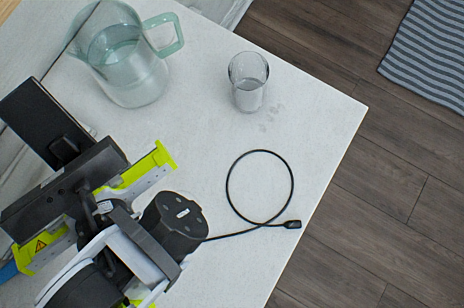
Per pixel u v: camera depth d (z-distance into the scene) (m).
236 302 0.872
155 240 0.489
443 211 1.801
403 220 1.789
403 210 1.799
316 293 1.710
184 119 0.967
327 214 1.789
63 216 0.584
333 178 1.828
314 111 0.977
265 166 0.943
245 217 0.915
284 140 0.959
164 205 0.519
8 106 0.632
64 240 0.582
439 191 1.822
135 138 0.954
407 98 1.925
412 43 1.987
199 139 0.956
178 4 1.039
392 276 1.732
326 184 0.936
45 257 0.581
